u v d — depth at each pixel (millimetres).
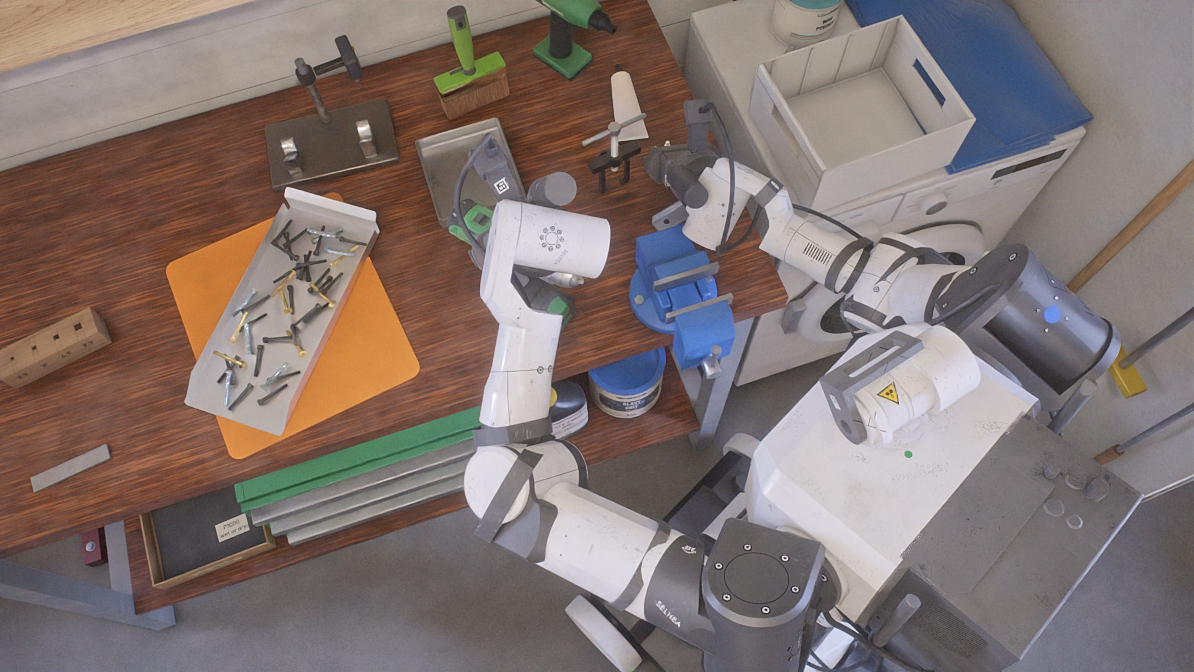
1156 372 1702
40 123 1508
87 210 1525
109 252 1490
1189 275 1547
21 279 1473
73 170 1560
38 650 2090
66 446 1352
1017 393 860
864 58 1609
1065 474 813
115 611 1855
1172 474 1743
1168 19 1422
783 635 768
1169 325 1541
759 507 884
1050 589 766
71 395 1386
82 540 2155
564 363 1387
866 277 1192
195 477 1328
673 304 1343
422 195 1519
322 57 1591
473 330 1414
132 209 1523
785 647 781
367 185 1530
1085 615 2063
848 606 868
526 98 1596
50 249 1496
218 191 1533
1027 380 919
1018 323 901
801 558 800
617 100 1563
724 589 778
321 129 1561
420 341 1409
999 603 765
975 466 825
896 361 753
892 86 1649
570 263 940
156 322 1434
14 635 2105
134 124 1582
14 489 1327
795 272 1741
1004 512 801
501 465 894
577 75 1544
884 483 828
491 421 937
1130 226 1553
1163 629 2044
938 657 899
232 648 2083
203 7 1184
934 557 789
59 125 1526
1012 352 924
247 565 1964
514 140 1560
